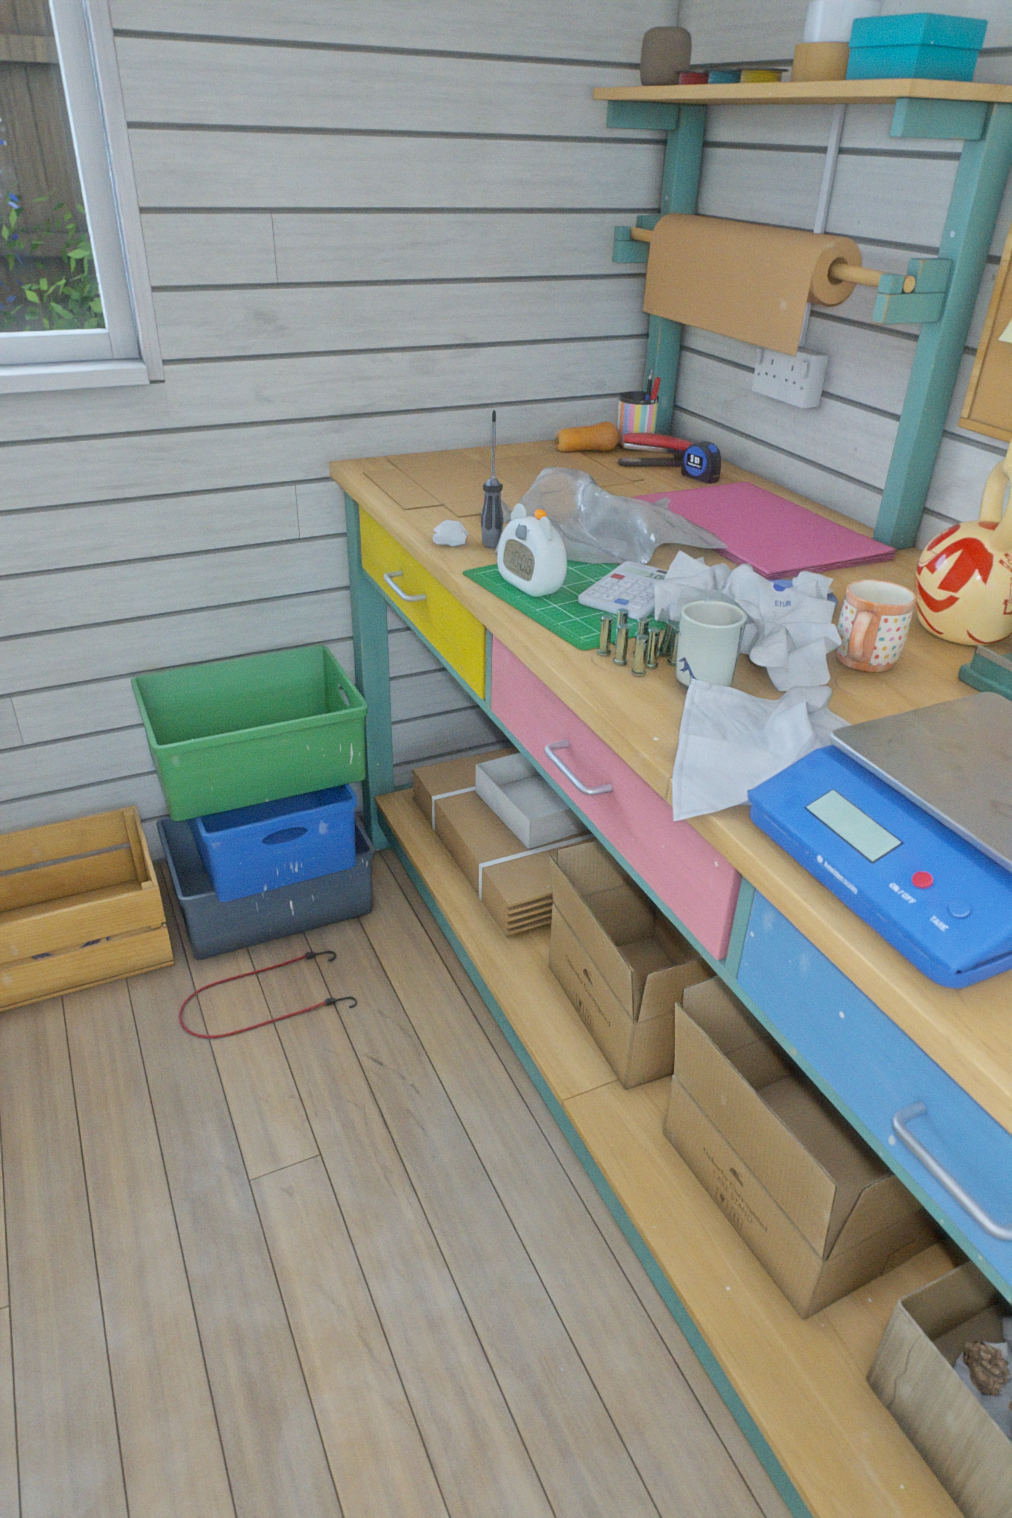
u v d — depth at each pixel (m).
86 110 1.597
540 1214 1.583
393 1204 1.590
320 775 1.948
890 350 1.588
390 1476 1.271
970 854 0.815
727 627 1.106
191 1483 1.258
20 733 2.019
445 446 2.101
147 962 1.993
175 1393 1.345
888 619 1.186
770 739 1.058
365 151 1.763
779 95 1.393
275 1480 1.263
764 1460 1.215
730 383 1.958
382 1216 1.572
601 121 1.911
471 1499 1.252
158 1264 1.496
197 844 2.056
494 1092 1.781
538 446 2.062
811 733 1.018
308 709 2.183
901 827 0.852
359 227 1.820
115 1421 1.315
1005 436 1.415
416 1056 1.844
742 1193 1.357
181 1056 1.827
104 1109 1.725
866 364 1.638
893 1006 0.782
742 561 1.515
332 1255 1.516
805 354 1.709
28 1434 1.298
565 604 1.374
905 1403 1.170
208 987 1.971
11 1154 1.645
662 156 1.995
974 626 1.271
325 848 1.975
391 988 1.987
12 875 2.093
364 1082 1.790
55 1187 1.597
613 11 1.825
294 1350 1.397
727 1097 1.313
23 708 1.990
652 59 1.704
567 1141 1.699
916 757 0.904
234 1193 1.598
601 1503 1.253
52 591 1.904
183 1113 1.723
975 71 1.360
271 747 1.867
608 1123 1.542
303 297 1.838
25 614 1.903
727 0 1.753
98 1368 1.369
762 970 0.983
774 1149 1.239
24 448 1.763
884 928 0.805
